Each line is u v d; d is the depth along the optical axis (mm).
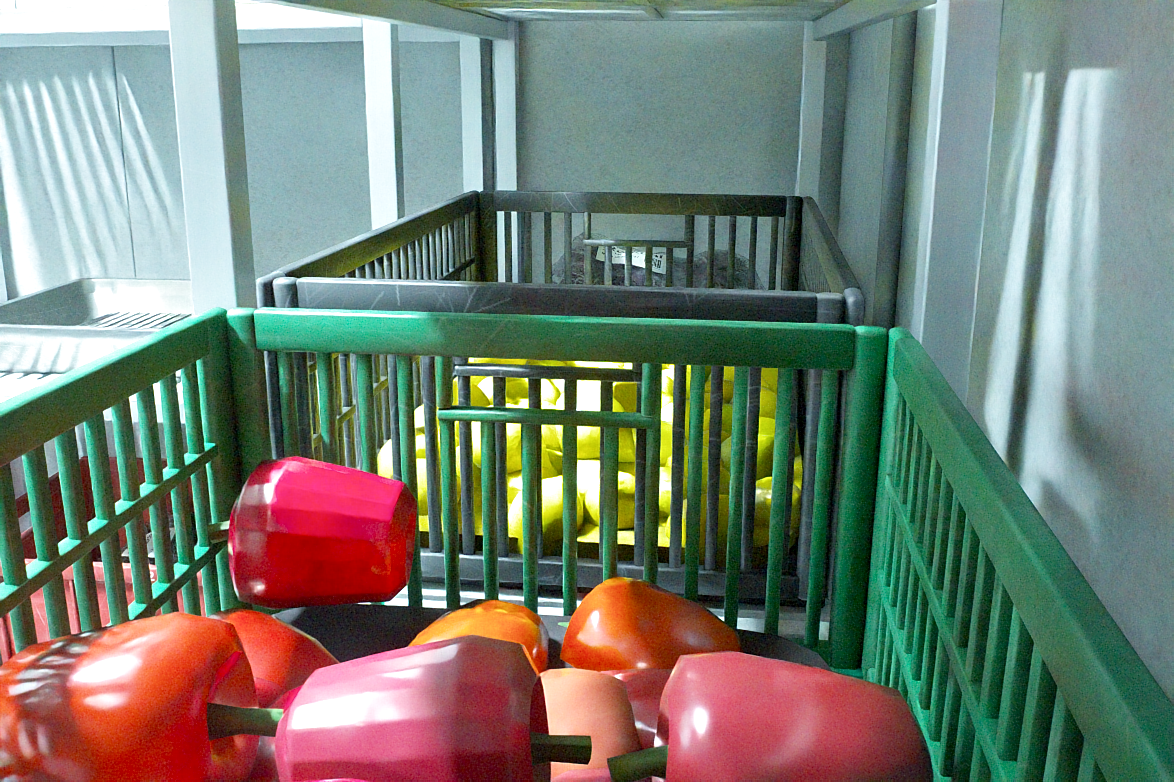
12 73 1693
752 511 726
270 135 1674
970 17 573
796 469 914
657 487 628
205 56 625
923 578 471
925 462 487
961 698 412
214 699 424
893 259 1049
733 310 689
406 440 640
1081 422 536
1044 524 329
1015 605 322
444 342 619
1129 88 484
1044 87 612
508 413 626
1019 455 641
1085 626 267
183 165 645
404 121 1645
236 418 650
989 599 375
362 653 588
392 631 612
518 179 1612
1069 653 270
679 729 369
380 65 1133
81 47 1670
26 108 1706
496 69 1560
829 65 1554
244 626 550
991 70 579
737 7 1214
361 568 568
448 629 544
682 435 719
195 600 614
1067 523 551
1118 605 478
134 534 549
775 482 618
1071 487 547
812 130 1533
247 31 1595
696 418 614
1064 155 574
